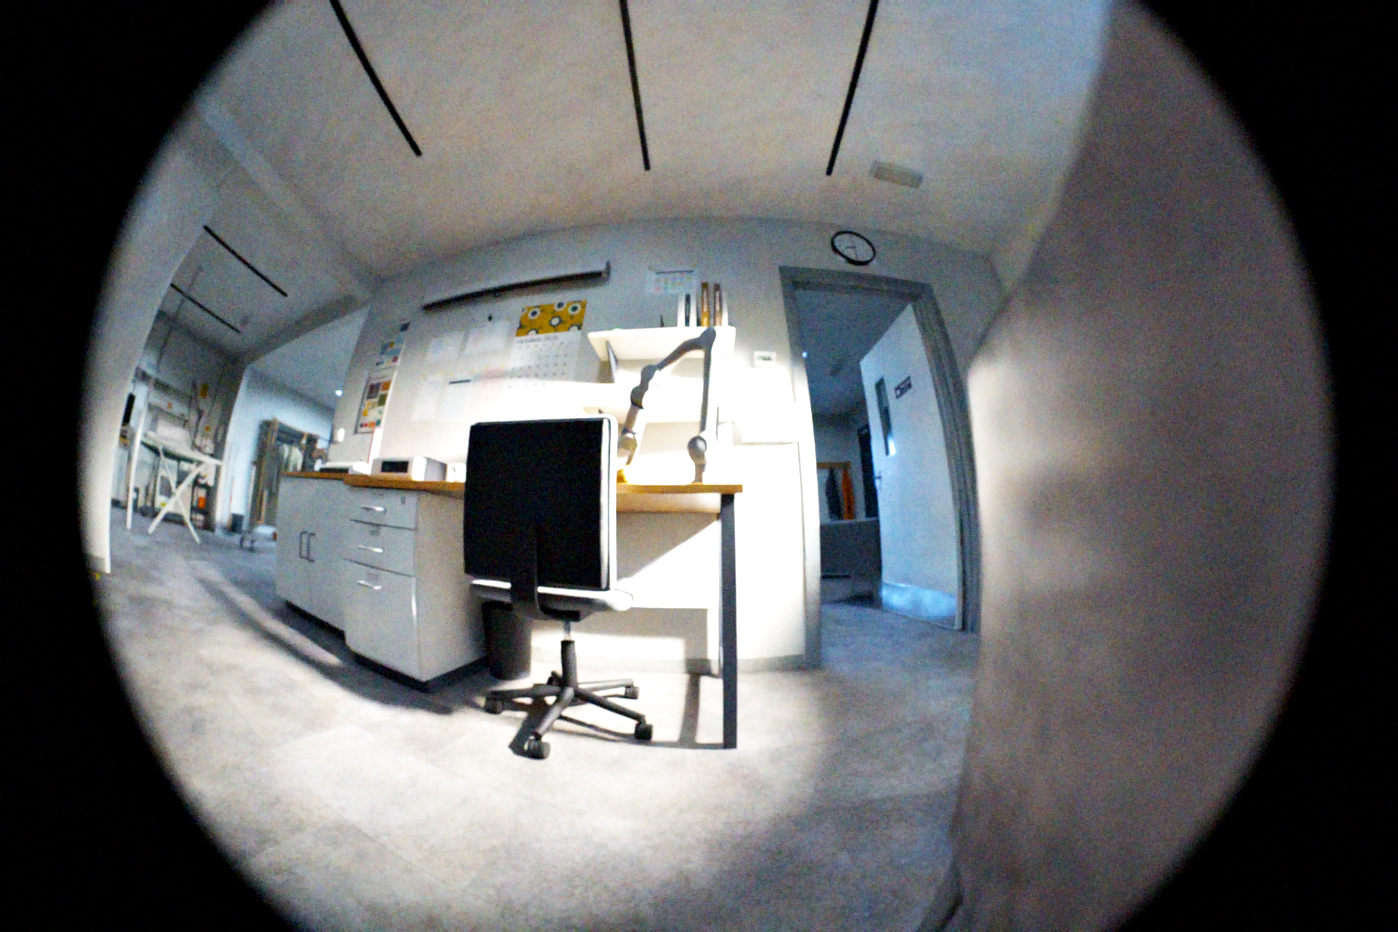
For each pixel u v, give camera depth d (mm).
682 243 1943
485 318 1836
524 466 800
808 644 1400
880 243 1973
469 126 1092
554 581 758
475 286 1787
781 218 2007
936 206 1692
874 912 175
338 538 991
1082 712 65
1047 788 63
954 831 132
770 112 1261
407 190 1334
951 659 1154
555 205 1801
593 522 780
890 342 2320
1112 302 63
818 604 1443
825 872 289
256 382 2483
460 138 1144
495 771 523
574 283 1877
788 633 1425
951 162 1332
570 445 808
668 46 894
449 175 1358
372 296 1969
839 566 2769
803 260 1911
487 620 1128
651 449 1629
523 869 258
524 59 820
